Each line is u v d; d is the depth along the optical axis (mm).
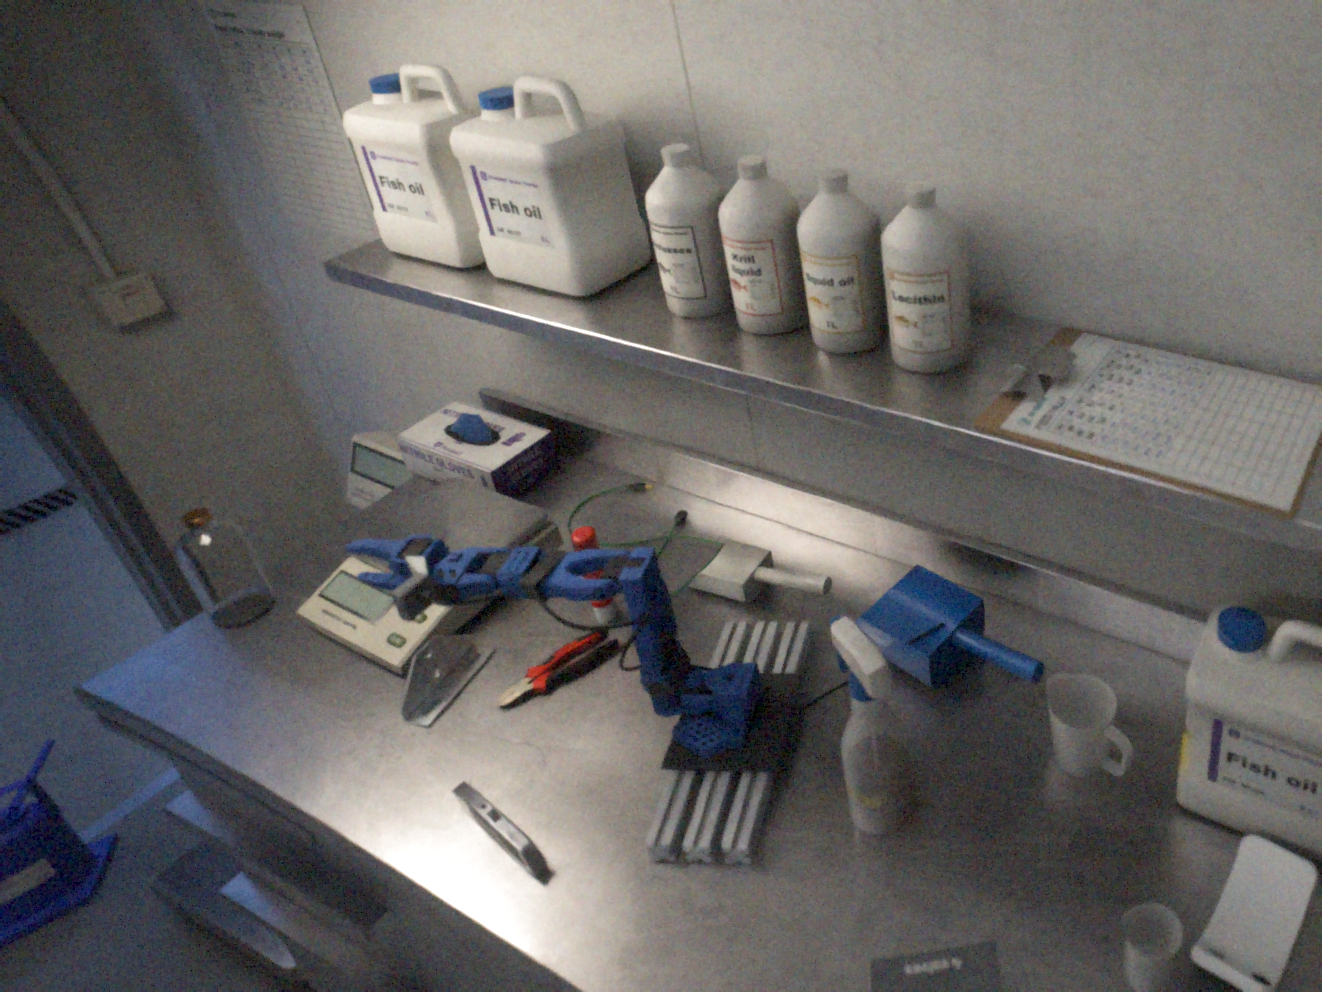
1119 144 1018
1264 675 995
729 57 1203
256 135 1780
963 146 1106
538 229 1226
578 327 1191
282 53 1628
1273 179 961
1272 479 877
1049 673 1271
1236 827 1066
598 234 1246
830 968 963
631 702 1257
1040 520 1316
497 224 1260
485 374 1788
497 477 1592
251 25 1633
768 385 1073
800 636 1302
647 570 1073
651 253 1377
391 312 1842
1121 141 1016
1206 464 899
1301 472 885
